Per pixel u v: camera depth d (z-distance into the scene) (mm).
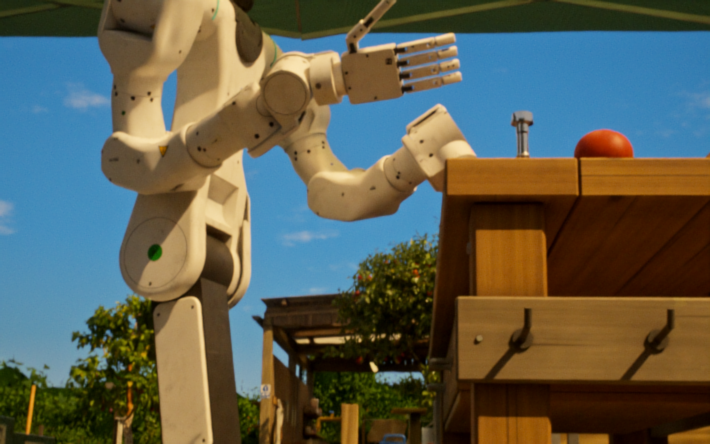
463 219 1269
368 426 19941
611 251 1424
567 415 2099
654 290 1693
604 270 1547
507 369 1120
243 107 1636
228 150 1698
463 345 1129
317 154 2166
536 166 1173
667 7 3751
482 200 1184
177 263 1834
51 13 3883
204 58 1954
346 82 1618
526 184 1169
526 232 1176
